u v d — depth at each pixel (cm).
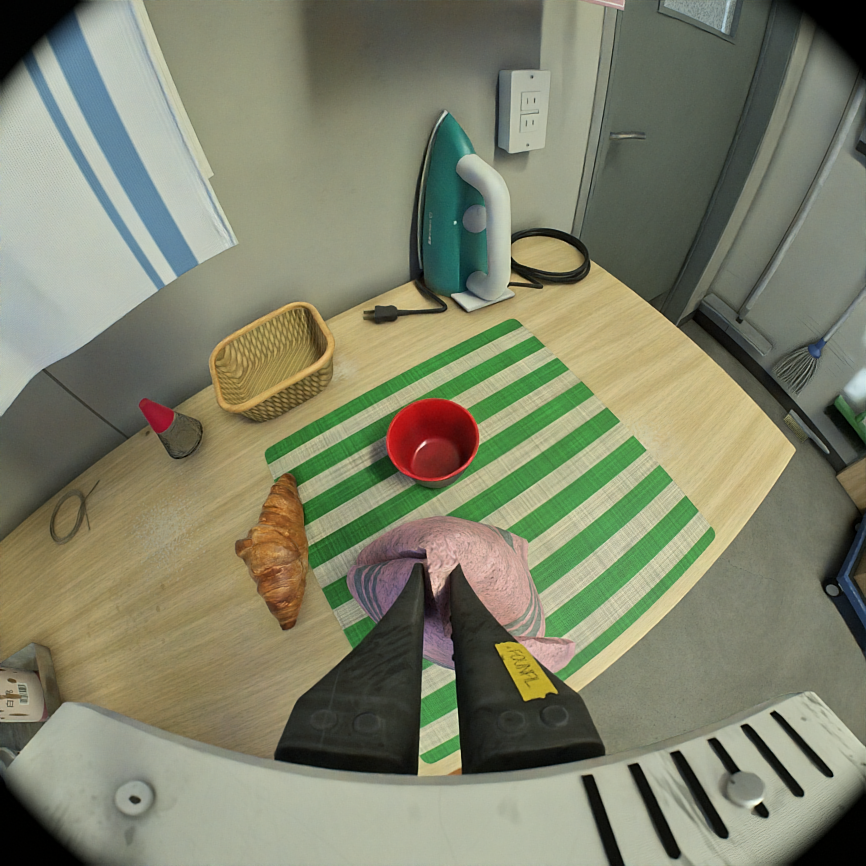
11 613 29.4
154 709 25.8
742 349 141.2
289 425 42.3
